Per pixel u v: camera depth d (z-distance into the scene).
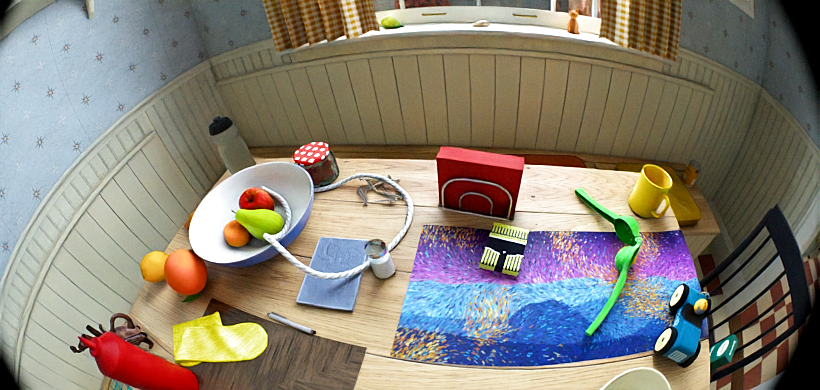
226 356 0.357
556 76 0.871
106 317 0.576
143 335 0.342
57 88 0.370
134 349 0.223
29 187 0.305
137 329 0.340
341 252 0.508
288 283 0.476
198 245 0.467
